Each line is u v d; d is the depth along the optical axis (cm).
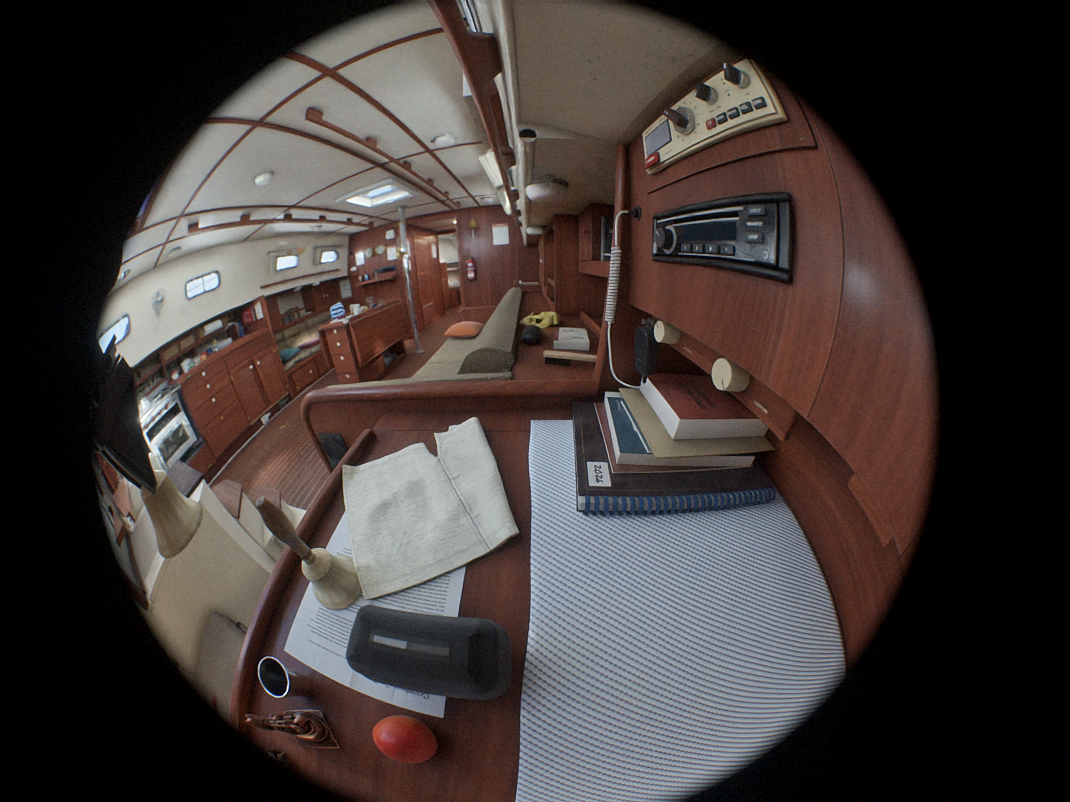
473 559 27.7
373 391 55.5
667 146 16.0
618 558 26.7
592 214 75.8
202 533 34.9
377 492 36.3
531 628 20.5
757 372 15.1
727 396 39.1
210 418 117.4
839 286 5.3
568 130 27.0
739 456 32.3
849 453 5.9
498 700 13.7
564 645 18.5
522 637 19.8
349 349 202.6
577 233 102.1
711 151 11.1
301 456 149.8
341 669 13.6
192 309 87.7
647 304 35.7
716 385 21.8
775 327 12.4
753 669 8.9
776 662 7.7
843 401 6.6
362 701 11.0
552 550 28.7
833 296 6.0
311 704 7.9
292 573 22.4
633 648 17.0
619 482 34.8
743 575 20.1
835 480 16.5
